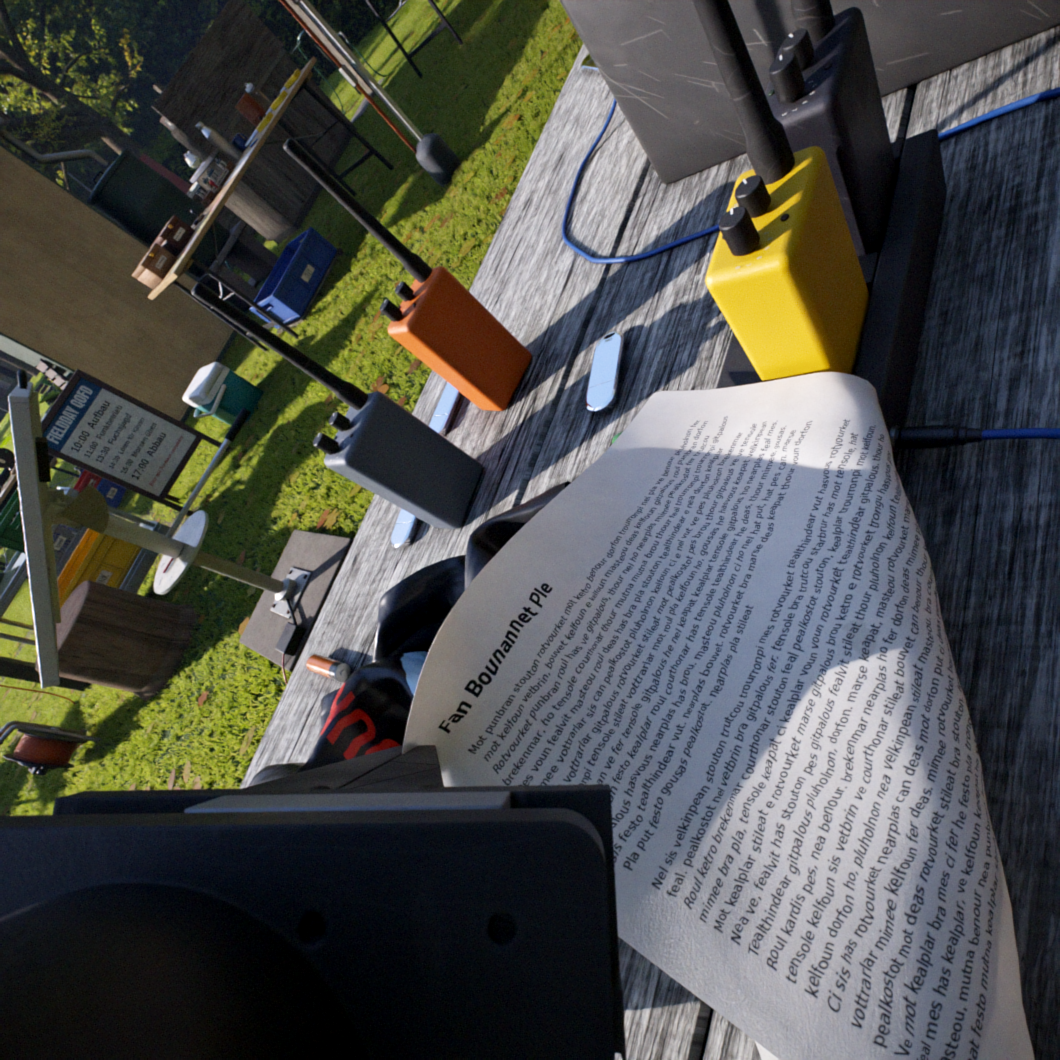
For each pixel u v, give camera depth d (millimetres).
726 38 174
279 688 1946
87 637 2388
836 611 174
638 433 266
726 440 236
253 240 5102
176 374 4739
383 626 318
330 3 8510
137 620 2540
